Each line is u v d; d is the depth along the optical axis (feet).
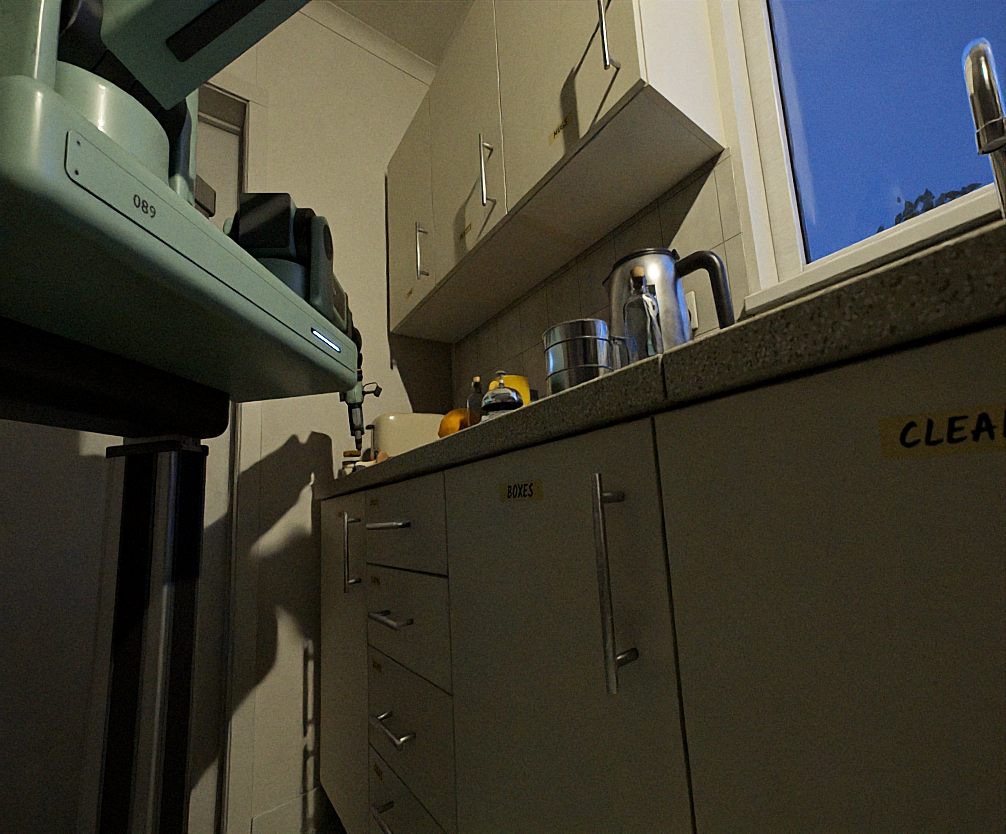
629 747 1.432
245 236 2.467
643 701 1.395
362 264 5.903
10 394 1.683
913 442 0.892
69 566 4.213
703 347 1.195
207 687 4.685
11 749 3.861
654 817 1.348
